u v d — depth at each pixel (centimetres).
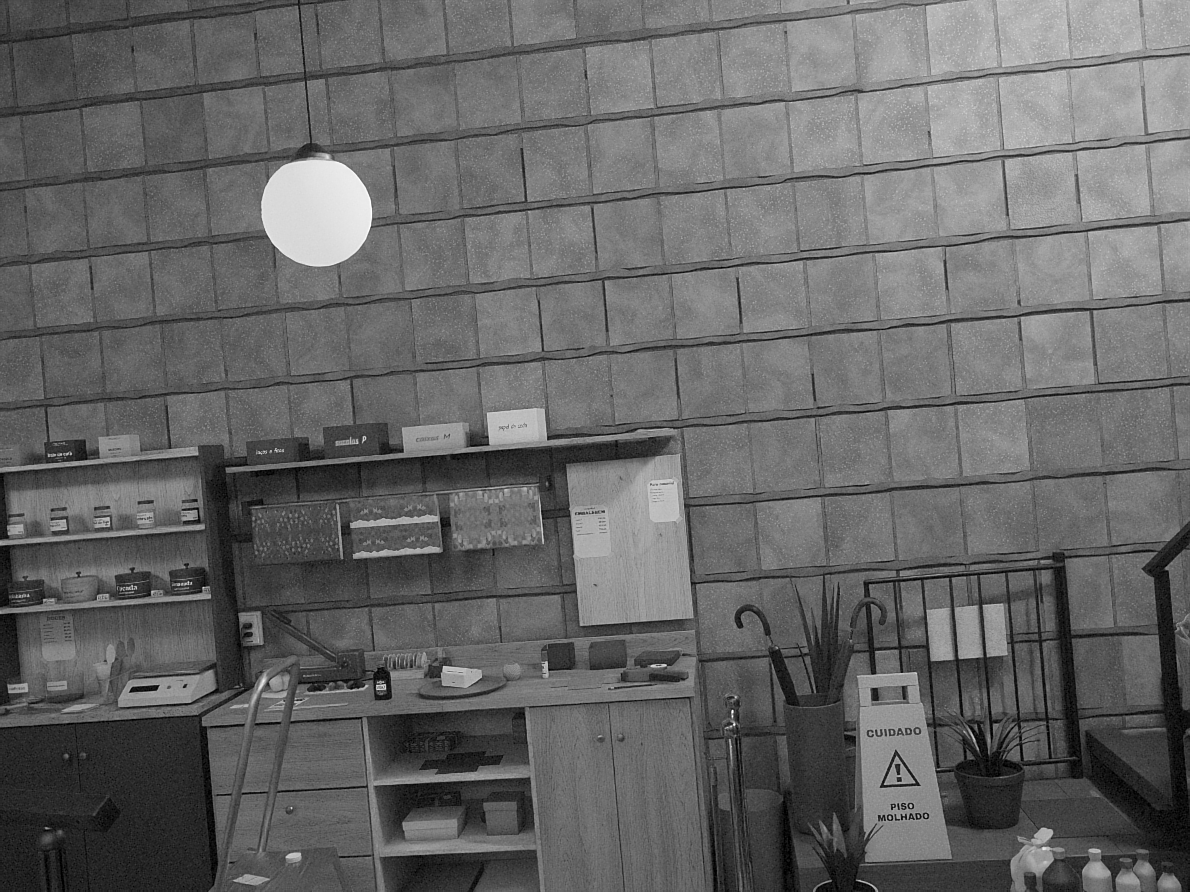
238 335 482.2
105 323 487.9
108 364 488.2
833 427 456.4
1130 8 442.7
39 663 489.9
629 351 465.3
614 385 465.6
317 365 478.5
